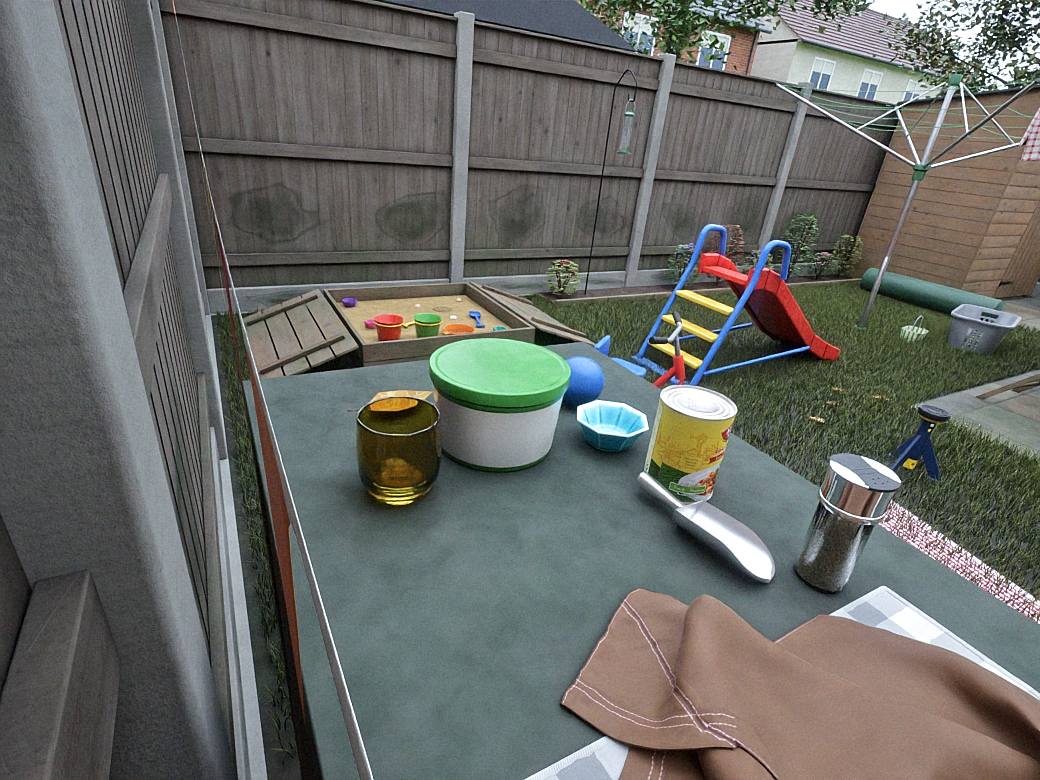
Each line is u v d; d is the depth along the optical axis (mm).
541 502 546
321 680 355
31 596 255
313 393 709
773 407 2908
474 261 4199
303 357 2709
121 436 257
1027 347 4453
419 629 398
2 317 216
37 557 259
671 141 4604
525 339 3177
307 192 3443
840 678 378
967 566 1909
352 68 3276
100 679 261
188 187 3096
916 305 5393
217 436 2024
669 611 421
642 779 315
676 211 4955
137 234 883
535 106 3913
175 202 1661
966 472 2512
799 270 6151
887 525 2083
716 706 329
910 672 394
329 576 435
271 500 248
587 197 4443
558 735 337
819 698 363
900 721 346
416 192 3768
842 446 2618
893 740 336
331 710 338
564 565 470
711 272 3163
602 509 545
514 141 3949
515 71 3742
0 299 213
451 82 3576
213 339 3095
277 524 227
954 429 2836
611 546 497
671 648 399
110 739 262
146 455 302
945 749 329
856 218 6287
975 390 3470
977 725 362
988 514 2218
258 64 3051
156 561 292
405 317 3399
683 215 5015
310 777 639
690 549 503
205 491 1331
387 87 3409
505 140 3913
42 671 223
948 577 501
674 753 329
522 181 4110
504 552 477
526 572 458
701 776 318
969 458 2518
